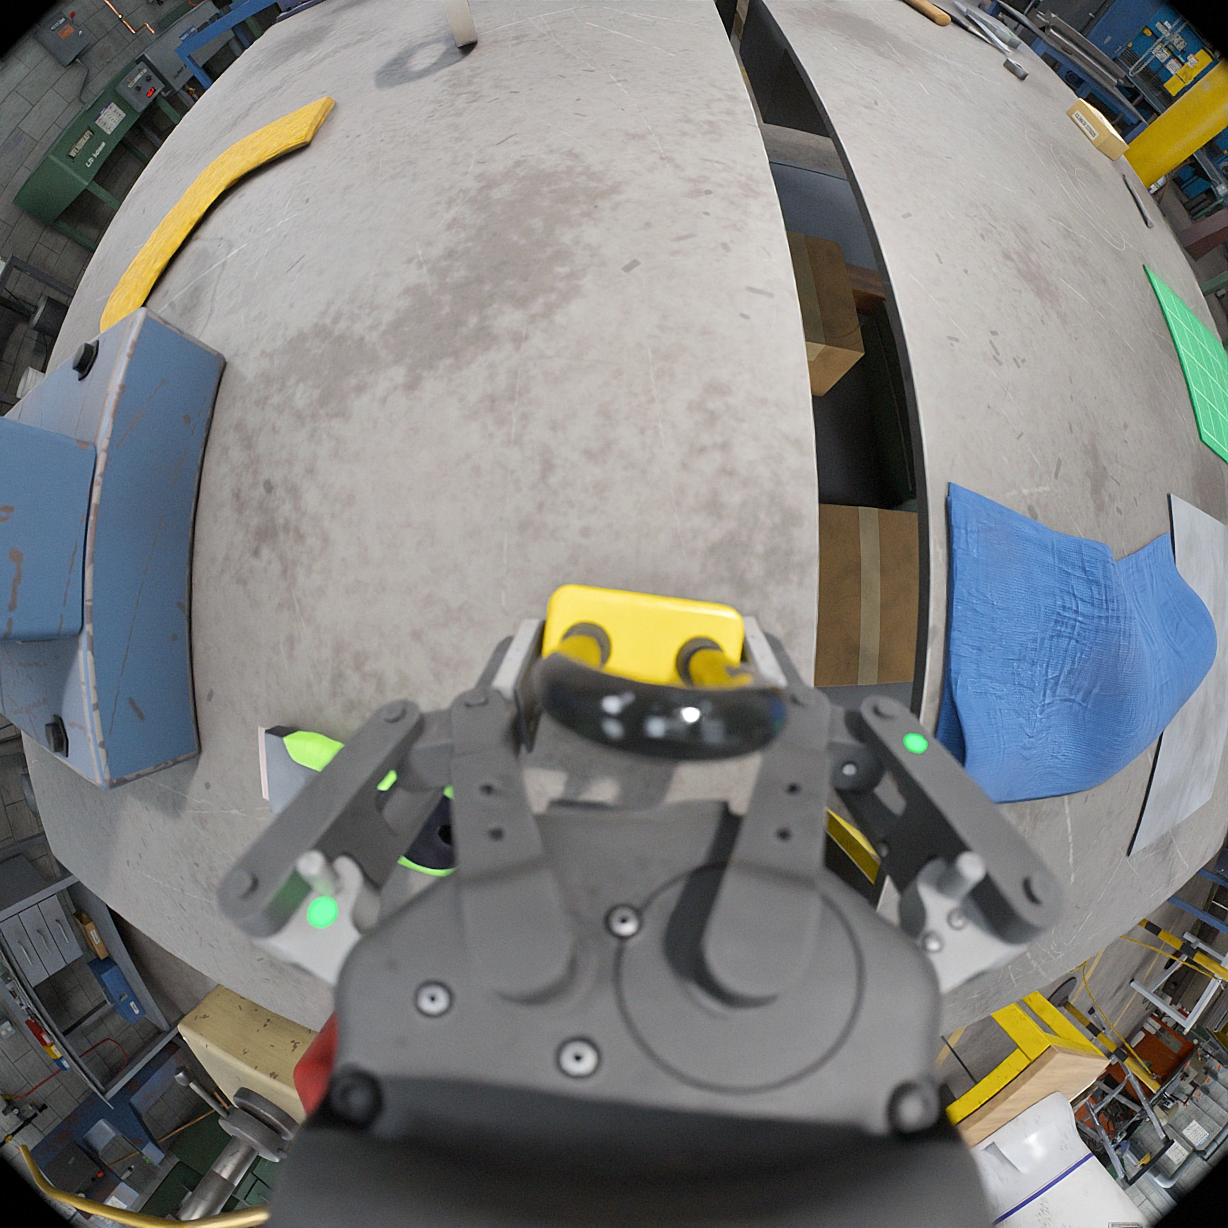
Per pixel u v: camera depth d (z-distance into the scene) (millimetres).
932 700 161
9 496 57
